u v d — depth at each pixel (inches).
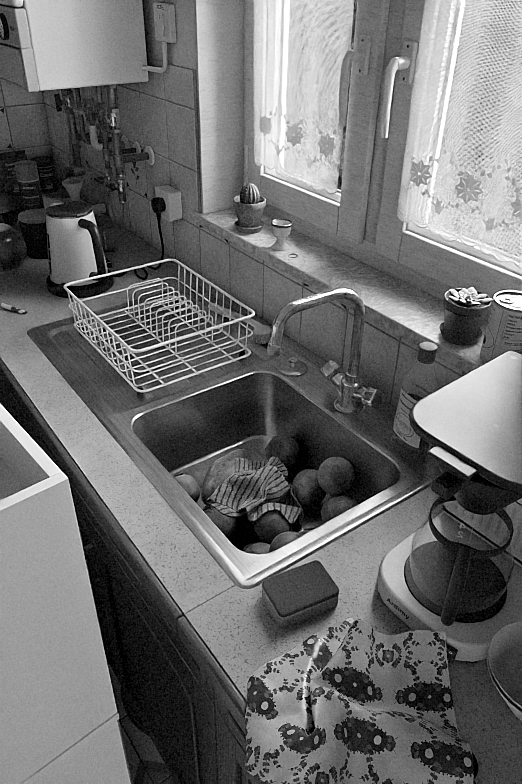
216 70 59.53
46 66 58.60
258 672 31.27
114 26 60.44
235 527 46.94
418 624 32.90
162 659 45.21
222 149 63.86
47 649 31.91
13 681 31.27
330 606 34.70
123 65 62.62
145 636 47.37
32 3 55.60
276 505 46.67
